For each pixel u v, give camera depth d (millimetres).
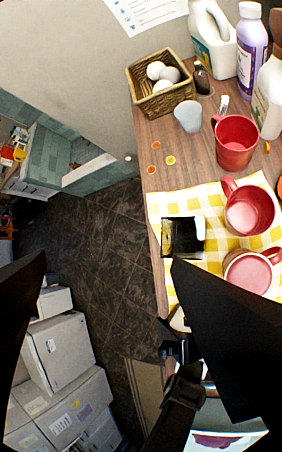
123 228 1605
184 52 346
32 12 120
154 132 396
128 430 1292
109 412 1358
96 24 223
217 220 307
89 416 989
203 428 150
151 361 1320
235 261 203
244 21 104
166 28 258
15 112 1015
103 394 1333
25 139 1136
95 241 1767
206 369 263
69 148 1688
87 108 565
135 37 287
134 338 1437
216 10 128
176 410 139
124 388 1424
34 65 293
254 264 191
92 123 667
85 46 289
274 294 237
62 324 1411
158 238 364
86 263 1811
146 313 1407
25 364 1110
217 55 234
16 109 988
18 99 895
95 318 1697
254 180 277
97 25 227
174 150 366
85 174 1363
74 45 275
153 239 372
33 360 972
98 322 1672
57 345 1252
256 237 268
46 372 998
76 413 895
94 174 1409
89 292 1762
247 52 157
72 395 1002
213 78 325
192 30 224
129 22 232
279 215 249
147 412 1224
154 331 1349
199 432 138
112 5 171
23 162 1185
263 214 235
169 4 176
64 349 1304
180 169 355
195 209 332
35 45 227
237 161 247
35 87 380
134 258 1519
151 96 309
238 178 294
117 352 1518
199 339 52
